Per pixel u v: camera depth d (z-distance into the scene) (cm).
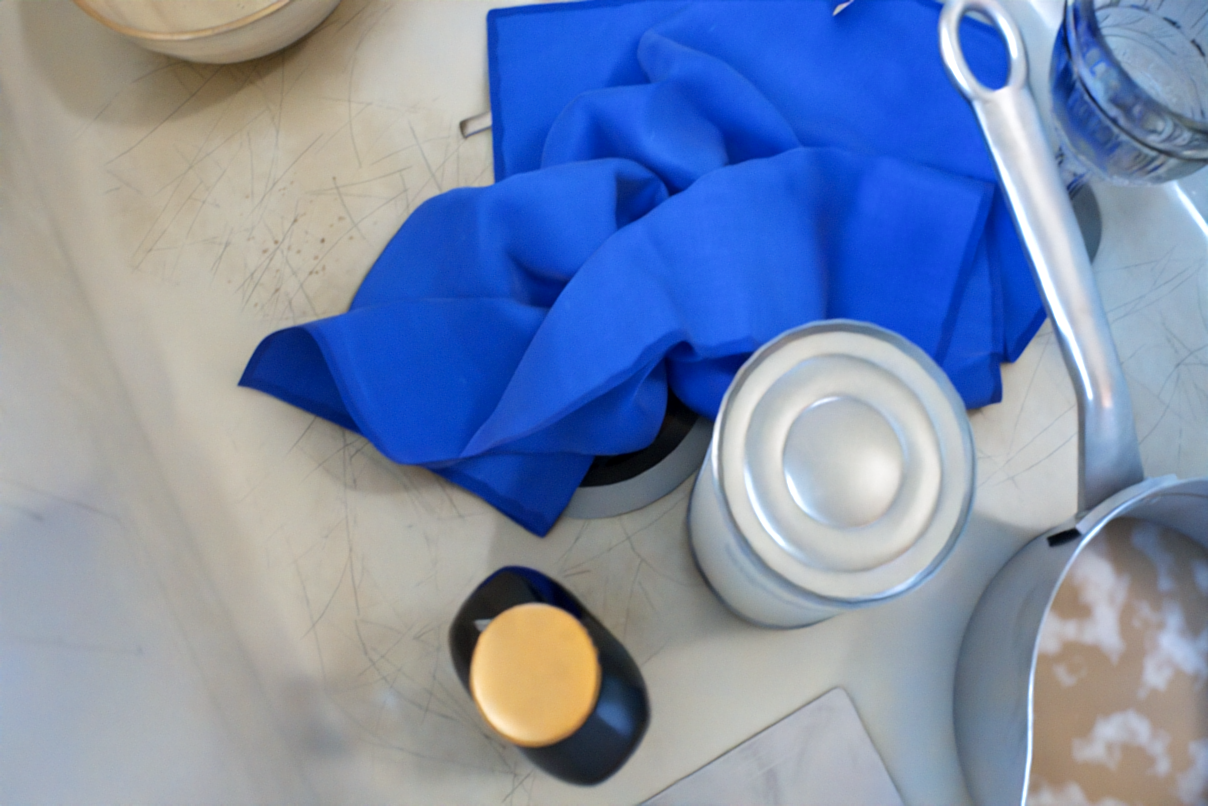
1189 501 33.8
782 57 41.8
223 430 39.1
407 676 37.0
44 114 41.7
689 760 36.3
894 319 38.8
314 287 40.7
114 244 40.7
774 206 36.4
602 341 34.4
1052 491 38.4
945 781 35.9
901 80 42.4
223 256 41.0
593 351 34.4
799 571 26.9
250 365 38.2
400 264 39.6
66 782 19.8
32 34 43.4
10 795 17.8
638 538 38.2
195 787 25.4
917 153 41.2
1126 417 30.6
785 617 33.0
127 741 23.3
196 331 40.2
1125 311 40.1
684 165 36.9
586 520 38.4
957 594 37.5
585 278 35.6
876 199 39.3
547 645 23.6
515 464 38.5
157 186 41.9
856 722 36.3
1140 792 35.2
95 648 24.3
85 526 27.4
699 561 37.0
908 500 27.3
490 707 23.3
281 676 35.5
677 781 36.1
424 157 42.0
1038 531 38.1
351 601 37.7
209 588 34.4
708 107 38.8
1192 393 39.3
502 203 36.6
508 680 23.4
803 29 41.9
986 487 38.5
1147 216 40.9
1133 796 35.2
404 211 41.4
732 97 38.4
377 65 43.1
